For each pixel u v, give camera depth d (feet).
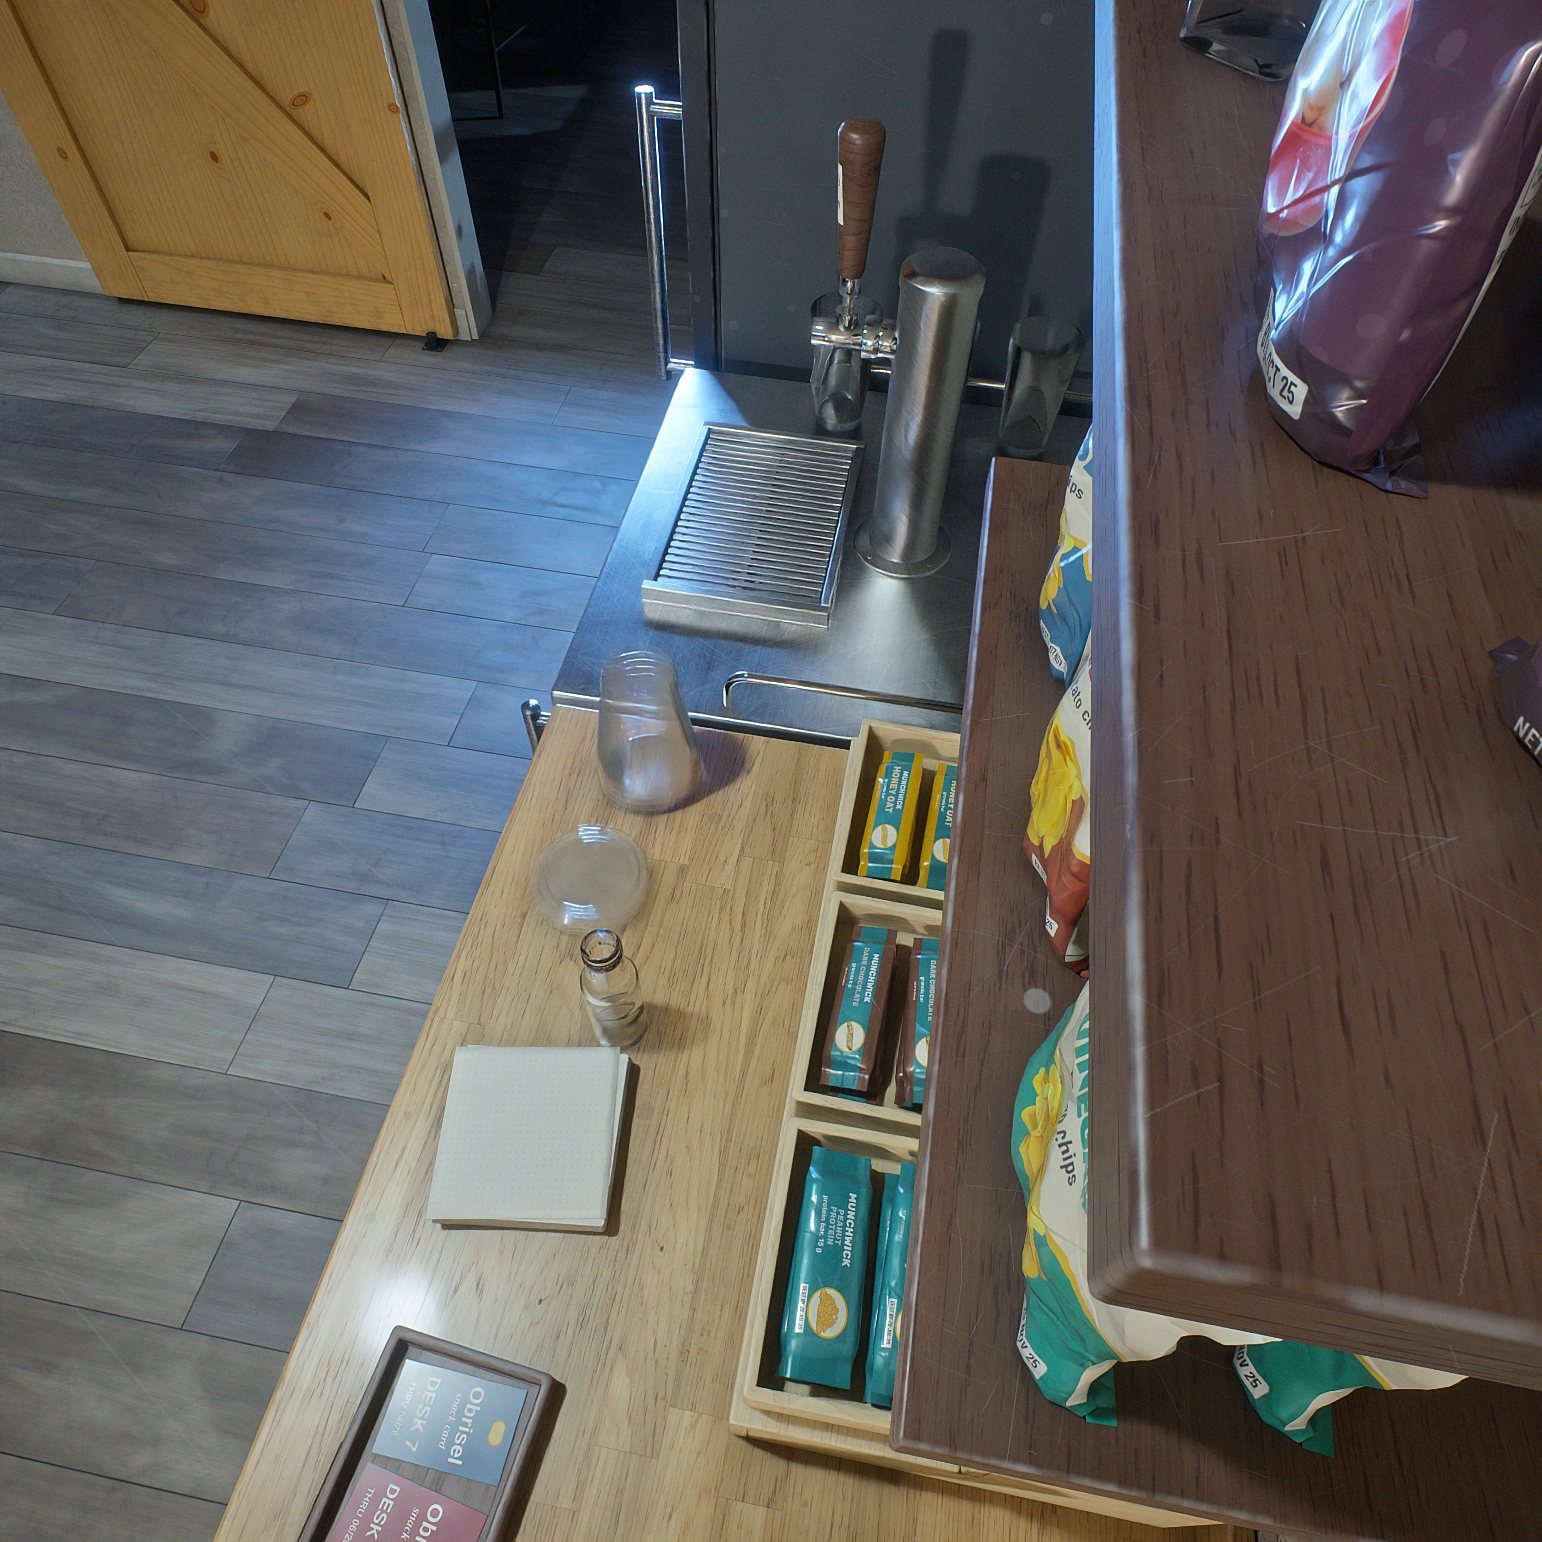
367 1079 5.701
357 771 6.926
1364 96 0.699
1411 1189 0.488
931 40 3.722
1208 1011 0.539
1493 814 0.617
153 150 8.945
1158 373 0.881
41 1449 4.673
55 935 6.168
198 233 9.489
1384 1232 0.477
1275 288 0.847
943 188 4.105
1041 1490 2.019
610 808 3.225
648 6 15.119
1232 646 0.694
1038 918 1.651
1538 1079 0.522
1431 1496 1.212
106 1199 5.304
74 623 7.655
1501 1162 0.497
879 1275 2.178
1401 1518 1.199
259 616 7.742
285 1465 2.210
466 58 13.867
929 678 3.663
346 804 6.768
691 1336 2.372
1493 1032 0.536
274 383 9.467
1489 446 0.831
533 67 13.747
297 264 9.557
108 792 6.779
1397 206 0.680
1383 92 0.679
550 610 7.850
